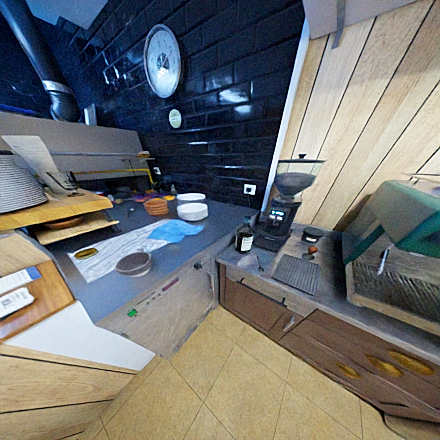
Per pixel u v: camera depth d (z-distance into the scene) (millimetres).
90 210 586
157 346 617
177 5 677
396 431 619
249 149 857
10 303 347
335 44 493
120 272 399
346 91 539
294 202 653
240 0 563
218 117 856
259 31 579
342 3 392
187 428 653
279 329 783
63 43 1247
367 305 396
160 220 869
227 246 804
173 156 1253
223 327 1042
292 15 514
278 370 832
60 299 375
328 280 554
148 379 797
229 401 725
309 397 738
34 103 1646
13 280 423
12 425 389
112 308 361
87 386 550
